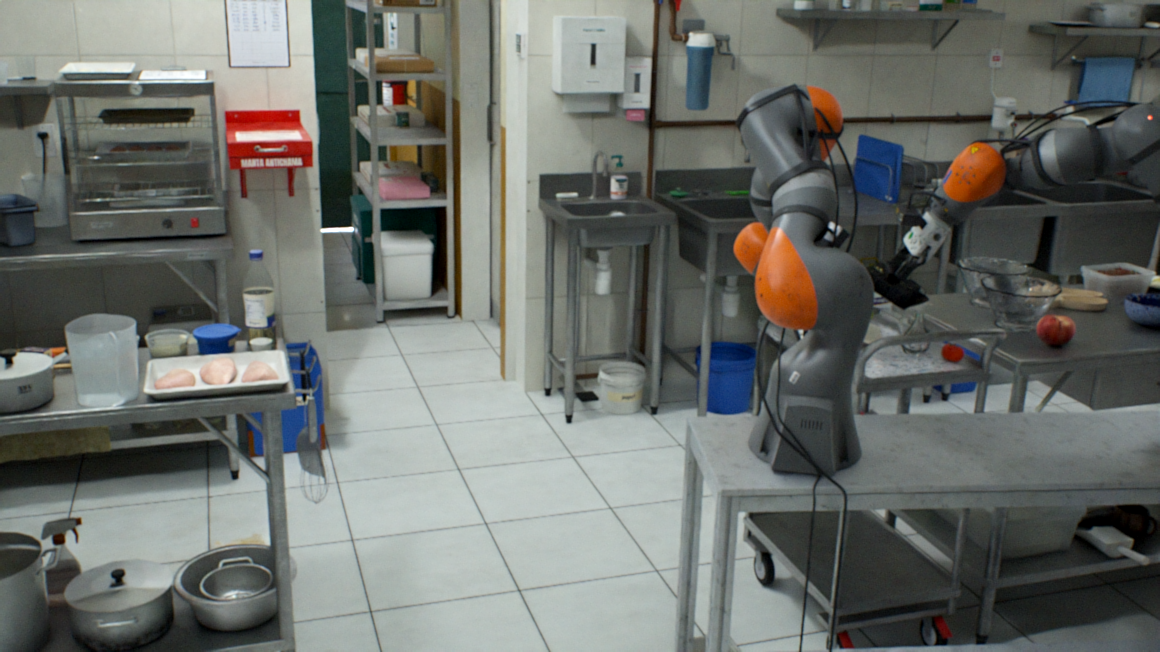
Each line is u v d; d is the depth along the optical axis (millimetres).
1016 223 4955
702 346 4638
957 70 5248
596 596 3459
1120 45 5476
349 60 6367
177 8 4186
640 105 4724
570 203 4747
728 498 2288
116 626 2690
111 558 3608
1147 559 3211
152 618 2781
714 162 5019
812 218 2354
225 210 4420
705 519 3956
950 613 3180
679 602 2739
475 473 4267
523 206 4860
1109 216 5069
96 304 4414
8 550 2727
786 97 2469
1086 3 5348
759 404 3413
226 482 4145
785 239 2332
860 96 5138
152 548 3675
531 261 4900
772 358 5415
